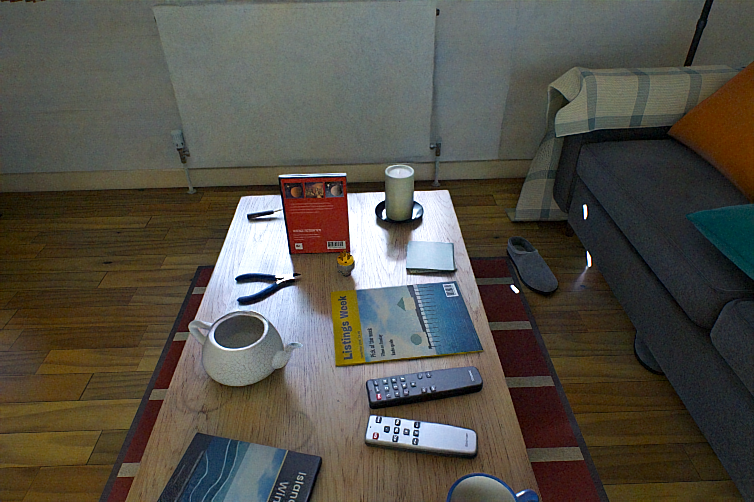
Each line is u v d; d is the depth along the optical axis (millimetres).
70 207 2112
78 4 1804
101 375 1371
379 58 1873
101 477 1131
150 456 712
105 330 1512
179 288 1667
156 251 1842
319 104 1969
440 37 1906
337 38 1827
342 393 795
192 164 2185
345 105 1974
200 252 1832
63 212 2079
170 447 723
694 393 1071
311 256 1094
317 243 1084
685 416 1235
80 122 2060
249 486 659
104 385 1343
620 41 1934
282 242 1140
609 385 1315
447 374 799
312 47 1843
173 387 810
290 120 2003
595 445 1175
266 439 731
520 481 673
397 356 851
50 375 1374
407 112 1998
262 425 750
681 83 1479
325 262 1076
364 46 1846
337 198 1021
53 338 1488
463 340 878
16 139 2095
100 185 2215
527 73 1996
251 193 2184
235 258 1093
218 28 1795
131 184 2217
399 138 2062
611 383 1320
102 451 1183
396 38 1833
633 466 1131
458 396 787
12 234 1950
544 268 1630
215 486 659
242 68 1880
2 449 1192
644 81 1476
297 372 831
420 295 977
